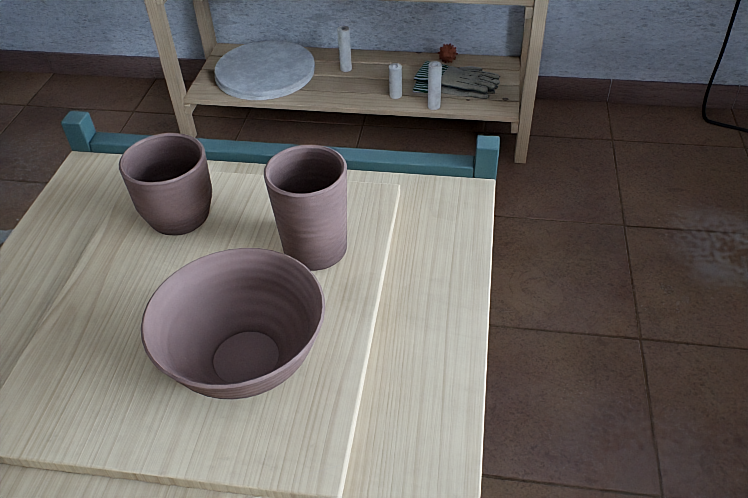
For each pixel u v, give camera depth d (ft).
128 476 1.787
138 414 1.887
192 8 7.863
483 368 2.012
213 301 2.026
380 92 7.231
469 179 2.606
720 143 7.313
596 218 6.575
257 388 1.734
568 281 6.031
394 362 2.036
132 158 2.306
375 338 2.100
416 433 1.872
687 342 5.546
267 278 2.024
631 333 5.619
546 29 7.437
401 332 2.113
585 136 7.472
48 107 8.193
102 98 8.289
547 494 4.701
